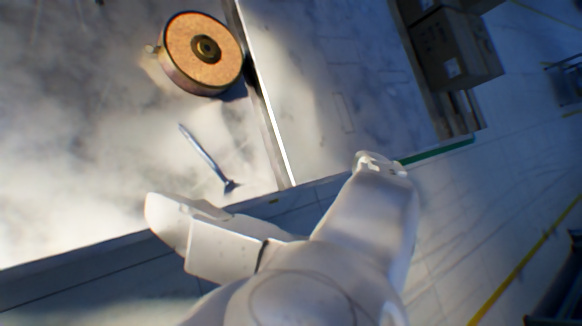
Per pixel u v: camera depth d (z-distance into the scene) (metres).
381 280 0.107
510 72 3.639
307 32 0.557
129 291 0.962
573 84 4.500
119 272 0.960
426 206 1.969
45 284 0.857
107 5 0.366
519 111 3.449
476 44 2.128
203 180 0.375
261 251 0.150
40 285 0.851
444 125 2.122
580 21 7.922
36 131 0.295
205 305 0.088
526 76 3.959
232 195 0.391
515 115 3.341
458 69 1.967
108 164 0.322
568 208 3.498
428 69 2.099
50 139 0.300
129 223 0.318
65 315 0.863
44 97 0.306
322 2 0.607
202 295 1.079
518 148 3.131
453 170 2.281
